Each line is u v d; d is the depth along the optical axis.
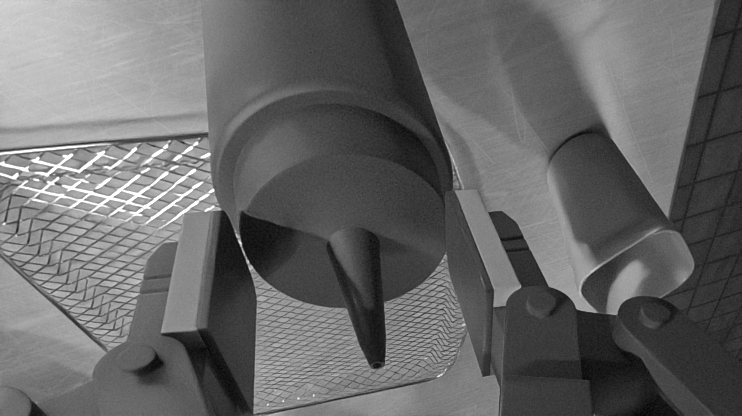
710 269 2.152
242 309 0.102
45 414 0.070
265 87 0.099
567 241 0.302
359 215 0.110
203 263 0.089
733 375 0.080
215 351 0.083
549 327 0.084
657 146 0.343
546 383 0.070
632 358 0.086
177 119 0.244
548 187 0.334
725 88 1.389
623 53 0.279
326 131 0.099
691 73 0.302
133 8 0.204
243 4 0.112
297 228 0.108
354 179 0.102
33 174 0.247
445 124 0.286
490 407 0.618
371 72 0.105
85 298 0.317
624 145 0.335
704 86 1.363
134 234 0.289
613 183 0.288
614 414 0.098
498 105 0.285
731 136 1.543
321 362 0.445
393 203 0.110
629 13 0.262
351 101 0.103
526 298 0.088
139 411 0.068
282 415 0.500
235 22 0.110
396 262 0.125
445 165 0.123
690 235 1.912
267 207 0.102
